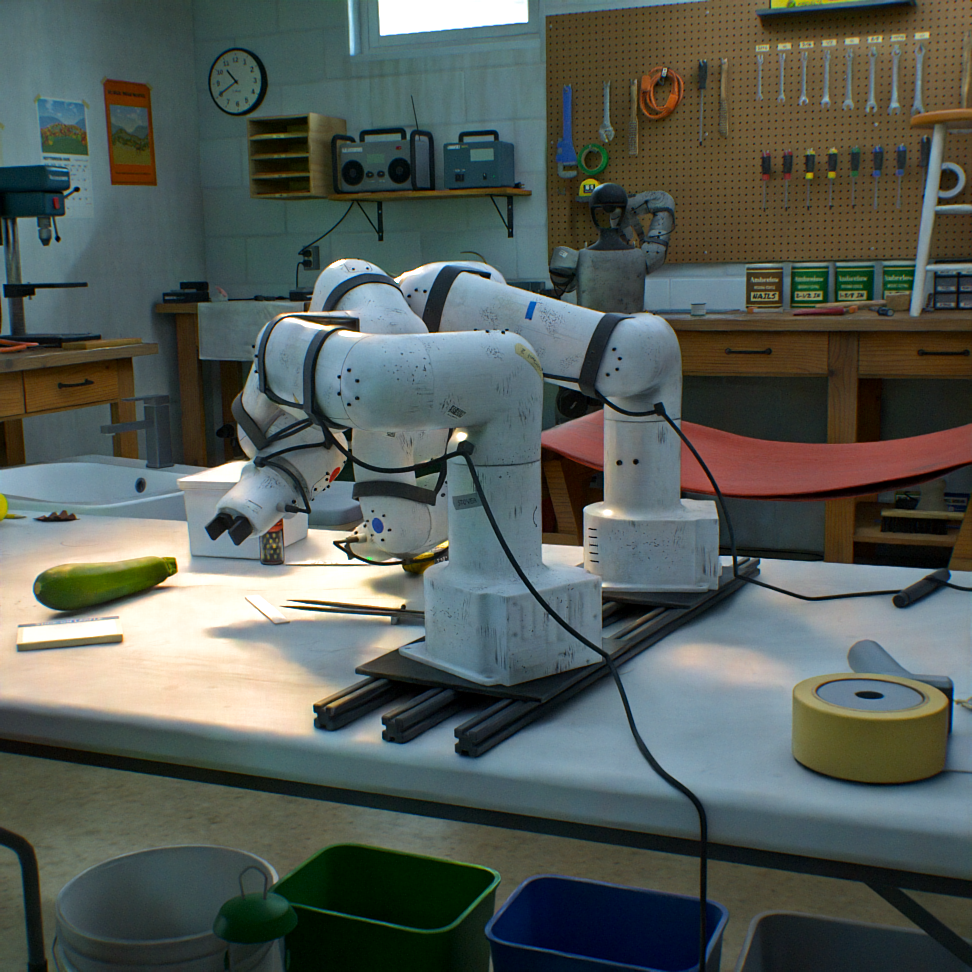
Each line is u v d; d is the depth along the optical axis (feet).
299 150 18.577
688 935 5.737
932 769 3.166
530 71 17.157
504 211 17.598
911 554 16.334
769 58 15.956
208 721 3.699
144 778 9.844
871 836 3.010
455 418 3.671
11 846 6.839
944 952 5.364
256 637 4.506
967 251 15.473
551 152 17.157
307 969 5.799
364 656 4.264
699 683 3.925
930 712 3.145
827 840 3.051
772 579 5.146
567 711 3.710
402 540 4.902
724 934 7.415
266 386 4.145
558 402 13.930
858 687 3.340
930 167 13.591
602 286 13.561
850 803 3.055
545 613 3.700
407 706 3.568
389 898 6.264
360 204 18.369
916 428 16.071
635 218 14.500
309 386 3.762
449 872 6.119
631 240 16.948
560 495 9.562
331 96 18.268
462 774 3.385
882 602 4.778
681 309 16.643
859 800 3.069
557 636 3.737
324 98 18.313
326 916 5.685
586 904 5.904
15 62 15.761
